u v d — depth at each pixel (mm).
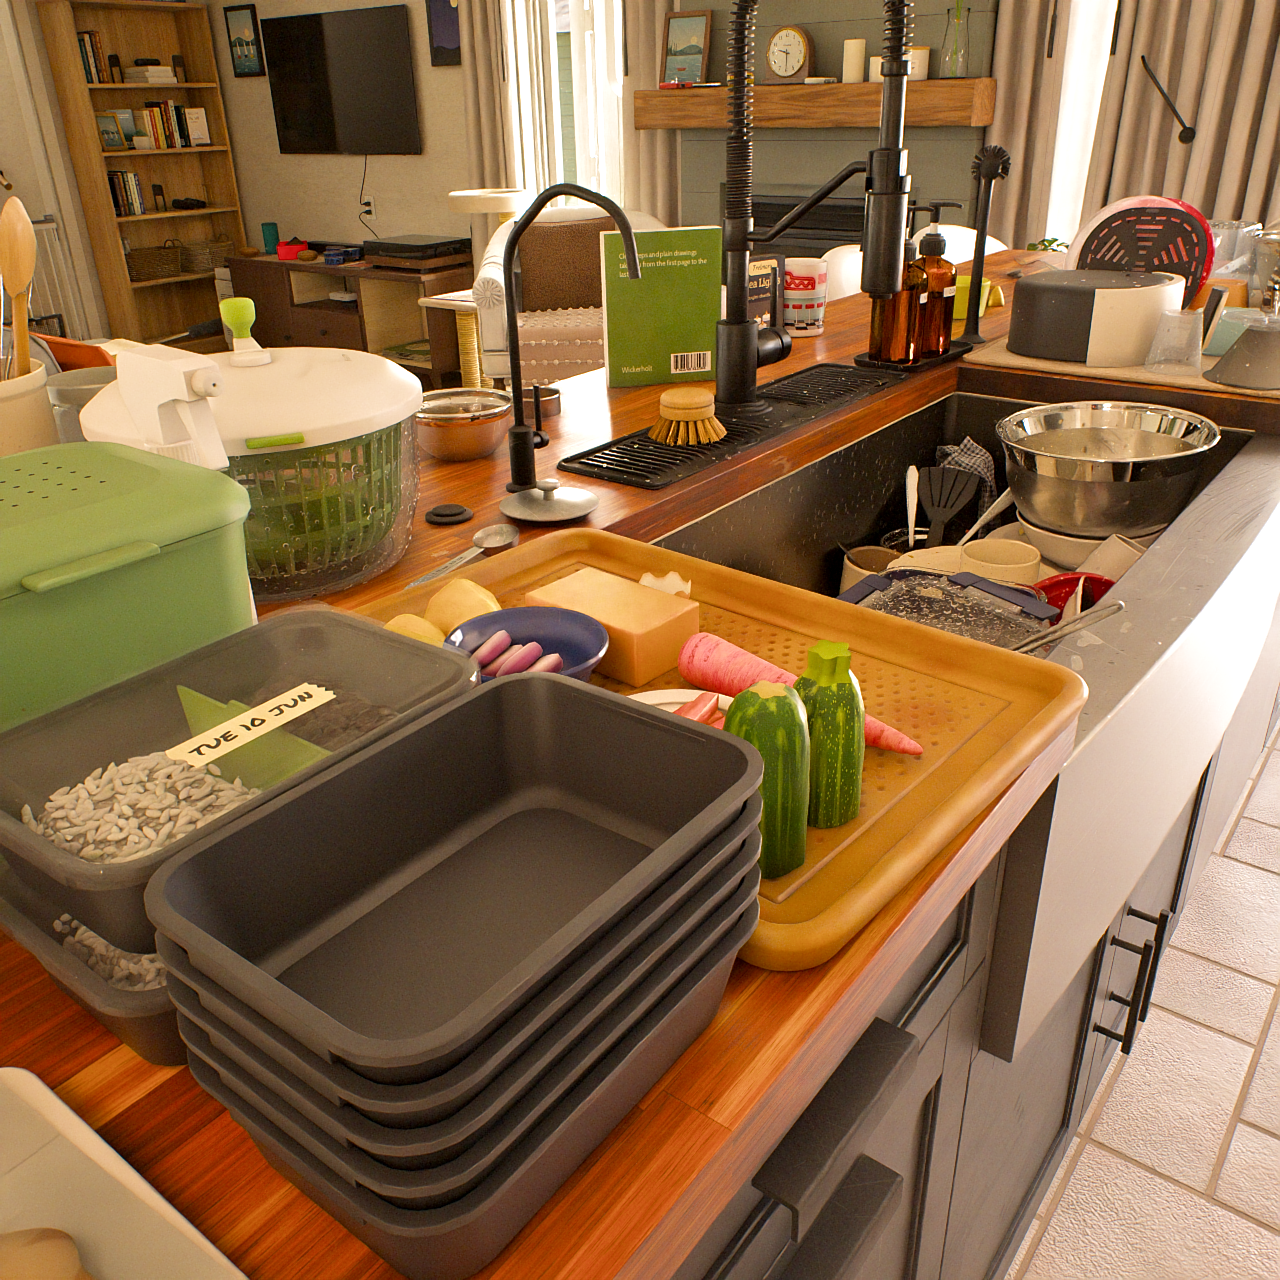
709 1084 440
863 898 504
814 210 4178
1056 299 1532
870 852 557
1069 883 799
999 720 671
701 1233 420
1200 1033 1653
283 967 404
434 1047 298
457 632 702
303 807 411
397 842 448
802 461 1290
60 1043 468
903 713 683
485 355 4132
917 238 2801
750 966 499
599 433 1308
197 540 562
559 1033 346
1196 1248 1347
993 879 739
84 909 421
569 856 460
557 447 1260
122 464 603
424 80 5322
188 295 6621
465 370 5054
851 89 3709
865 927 521
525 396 1426
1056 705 657
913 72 3627
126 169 6154
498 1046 320
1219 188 3359
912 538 1523
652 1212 390
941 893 562
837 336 1801
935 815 560
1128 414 1447
